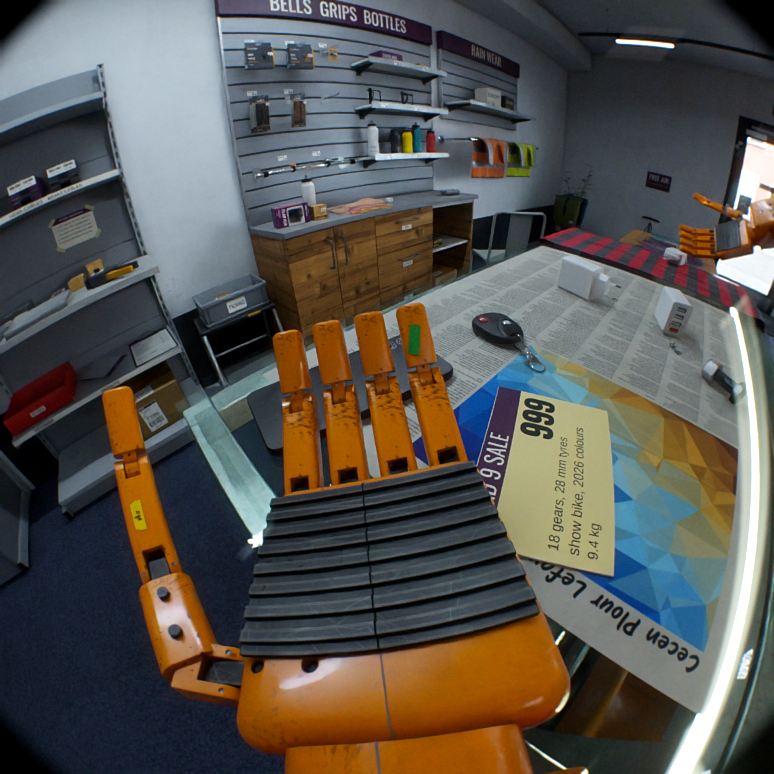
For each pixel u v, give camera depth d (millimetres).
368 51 1489
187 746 537
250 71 1180
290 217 1525
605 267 517
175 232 1409
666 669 93
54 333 1131
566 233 697
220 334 1857
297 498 108
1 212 730
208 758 521
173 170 1246
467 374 287
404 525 90
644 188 3187
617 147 3154
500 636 59
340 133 1710
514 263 519
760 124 1596
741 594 106
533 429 227
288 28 1141
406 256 2029
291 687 54
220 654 67
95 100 721
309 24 1187
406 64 1537
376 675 56
